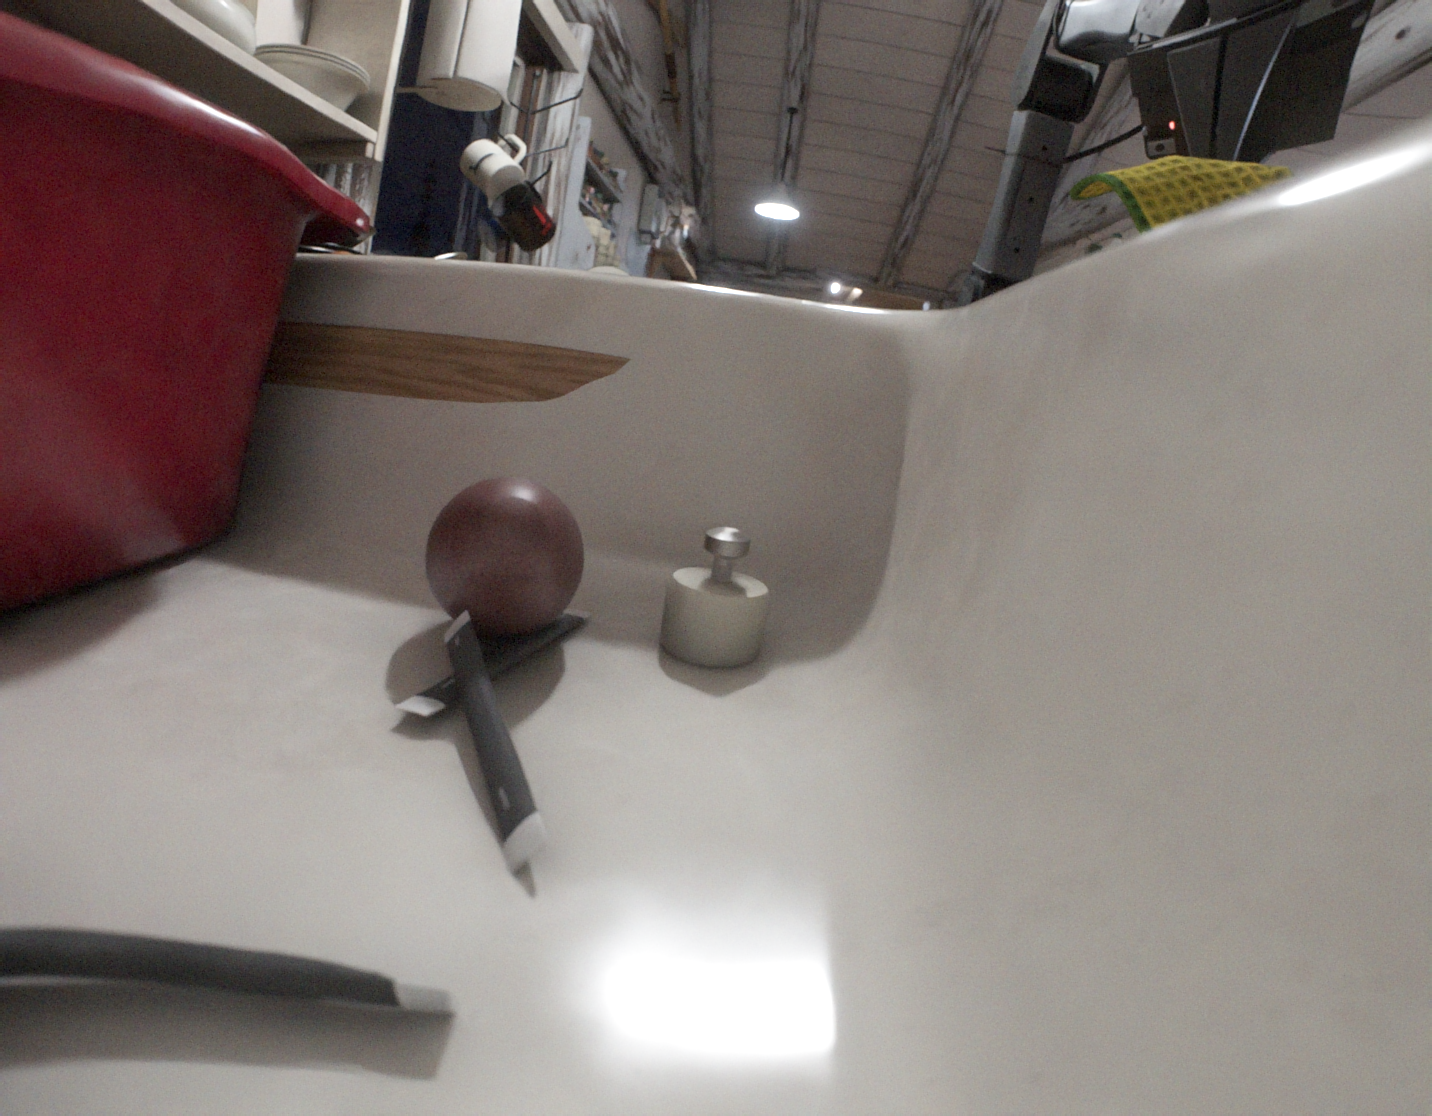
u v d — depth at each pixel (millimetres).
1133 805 84
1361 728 50
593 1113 85
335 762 161
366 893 121
